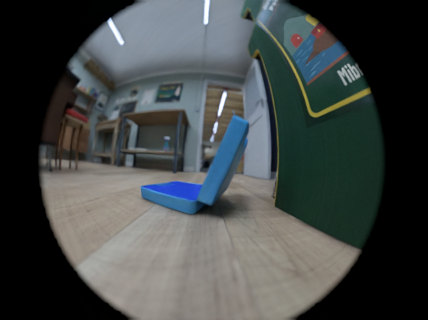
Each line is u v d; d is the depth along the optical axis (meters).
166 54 1.426
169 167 1.931
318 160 0.153
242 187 0.670
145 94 1.961
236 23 0.706
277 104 0.299
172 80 2.020
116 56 0.897
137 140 1.871
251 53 0.427
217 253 0.116
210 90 3.084
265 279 0.059
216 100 3.672
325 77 0.084
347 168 0.076
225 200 0.384
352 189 0.058
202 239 0.149
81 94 0.720
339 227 0.064
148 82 1.977
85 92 0.770
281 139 0.295
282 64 0.215
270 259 0.091
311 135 0.172
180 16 0.526
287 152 0.266
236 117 0.223
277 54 0.217
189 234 0.160
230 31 0.914
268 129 1.165
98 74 0.920
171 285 0.053
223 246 0.133
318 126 0.147
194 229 0.179
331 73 0.061
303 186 0.193
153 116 1.539
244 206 0.320
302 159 0.204
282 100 0.268
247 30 0.820
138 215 0.186
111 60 0.916
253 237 0.152
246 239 0.149
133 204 0.234
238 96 3.279
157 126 1.958
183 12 0.443
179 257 0.100
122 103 1.890
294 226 0.161
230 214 0.259
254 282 0.059
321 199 0.132
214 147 9.916
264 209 0.285
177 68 1.931
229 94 3.228
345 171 0.081
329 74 0.068
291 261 0.073
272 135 1.338
